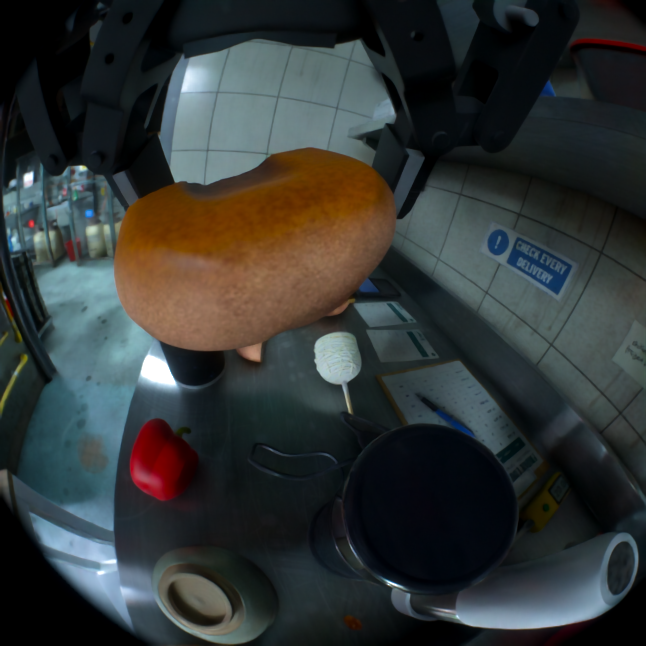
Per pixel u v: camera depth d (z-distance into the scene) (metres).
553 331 0.355
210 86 0.450
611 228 0.236
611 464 0.171
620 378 0.217
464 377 0.454
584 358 0.289
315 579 0.126
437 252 0.673
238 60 0.430
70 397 0.637
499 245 0.473
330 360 0.349
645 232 0.175
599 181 0.188
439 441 0.110
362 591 0.119
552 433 0.300
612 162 0.124
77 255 1.567
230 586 0.072
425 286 0.679
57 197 1.340
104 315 1.261
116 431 0.682
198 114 0.490
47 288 1.122
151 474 0.134
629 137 0.070
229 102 0.507
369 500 0.078
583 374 0.287
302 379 0.378
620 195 0.175
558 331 0.345
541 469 0.262
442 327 0.612
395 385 0.404
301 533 0.173
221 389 0.316
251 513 0.179
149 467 0.137
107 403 0.769
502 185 0.447
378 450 0.101
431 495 0.082
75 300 1.223
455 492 0.083
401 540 0.062
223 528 0.151
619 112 0.066
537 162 0.272
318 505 0.209
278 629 0.059
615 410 0.212
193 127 0.507
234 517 0.168
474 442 0.111
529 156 0.266
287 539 0.163
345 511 0.073
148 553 0.081
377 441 0.106
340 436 0.301
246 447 0.251
